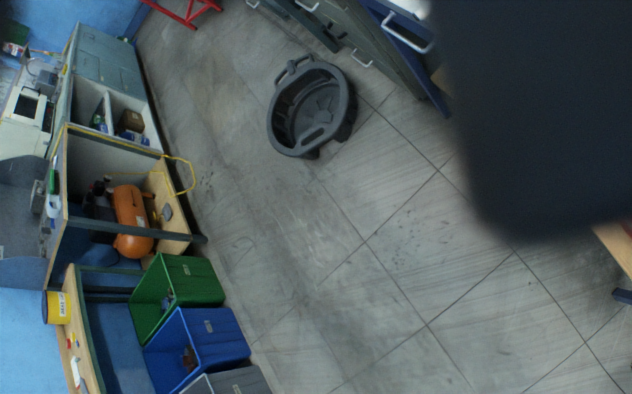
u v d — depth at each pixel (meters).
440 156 1.203
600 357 0.744
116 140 1.951
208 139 2.115
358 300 1.302
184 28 2.756
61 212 1.292
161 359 1.669
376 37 0.868
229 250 1.802
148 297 1.859
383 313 1.230
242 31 2.140
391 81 1.382
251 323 1.618
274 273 1.583
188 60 2.539
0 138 1.460
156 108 2.721
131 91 2.539
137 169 2.251
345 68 1.543
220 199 1.928
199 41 2.499
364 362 1.235
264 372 1.517
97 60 2.473
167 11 2.319
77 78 2.116
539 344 0.883
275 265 1.588
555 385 0.813
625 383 0.684
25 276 1.302
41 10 2.772
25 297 1.327
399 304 1.200
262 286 1.614
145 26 3.540
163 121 2.578
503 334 0.963
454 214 1.139
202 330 1.465
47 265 1.353
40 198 1.615
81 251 1.841
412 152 1.274
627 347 0.700
